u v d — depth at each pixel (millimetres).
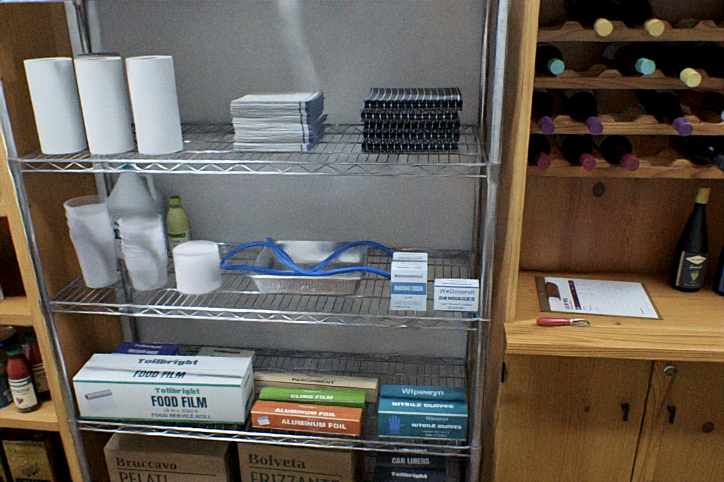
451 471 2309
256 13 1785
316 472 1913
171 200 1869
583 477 1781
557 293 1776
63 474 2122
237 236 2057
